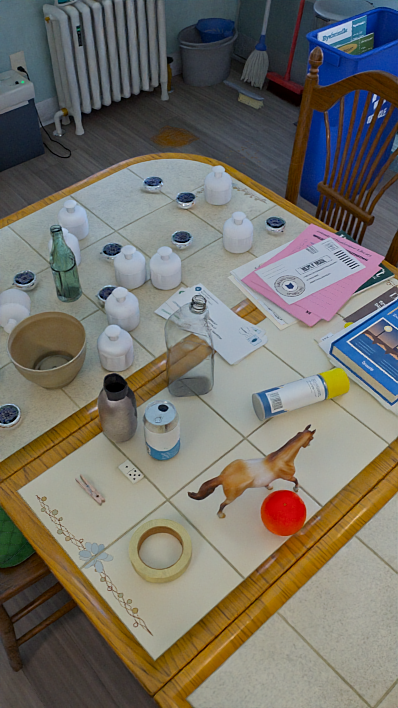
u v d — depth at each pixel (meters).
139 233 1.677
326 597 1.060
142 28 3.262
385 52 2.470
